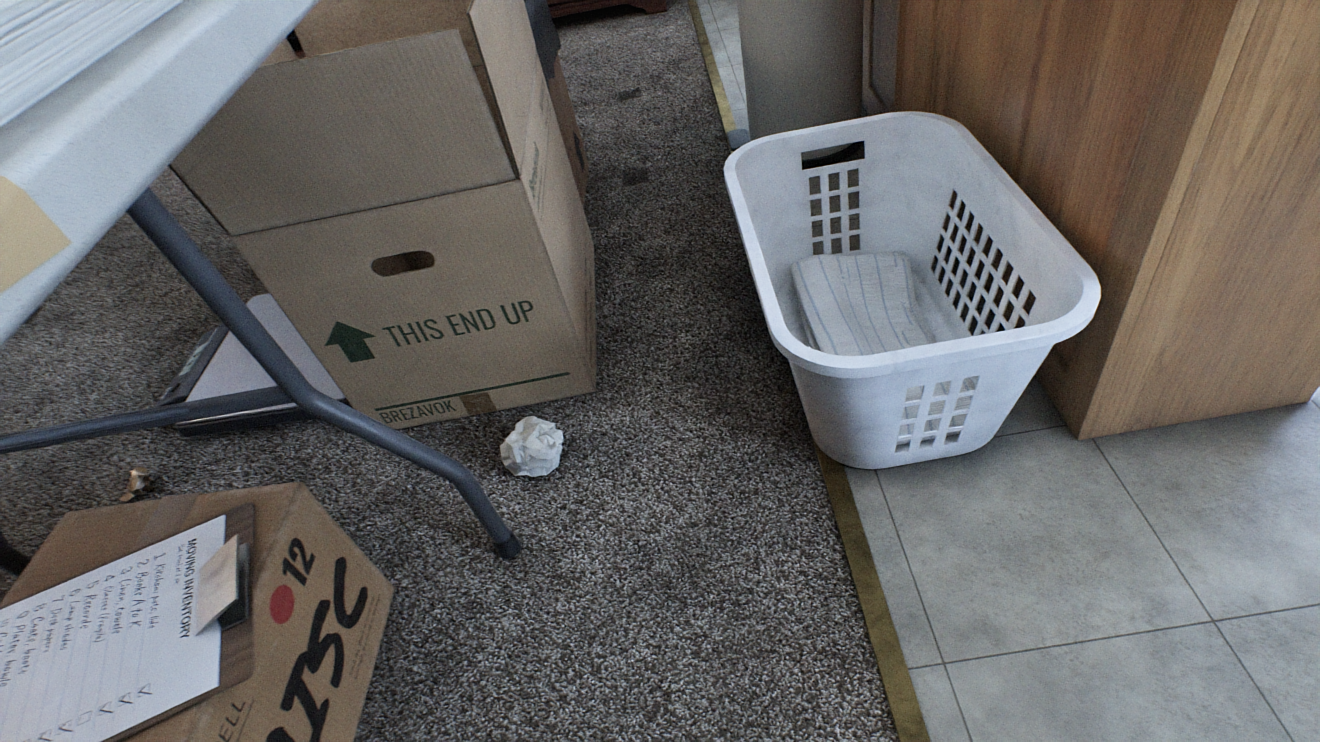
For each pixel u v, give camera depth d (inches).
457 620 37.06
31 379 59.18
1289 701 28.66
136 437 51.50
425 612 37.70
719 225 59.71
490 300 41.28
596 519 40.38
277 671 28.85
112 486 48.25
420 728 33.29
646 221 61.81
